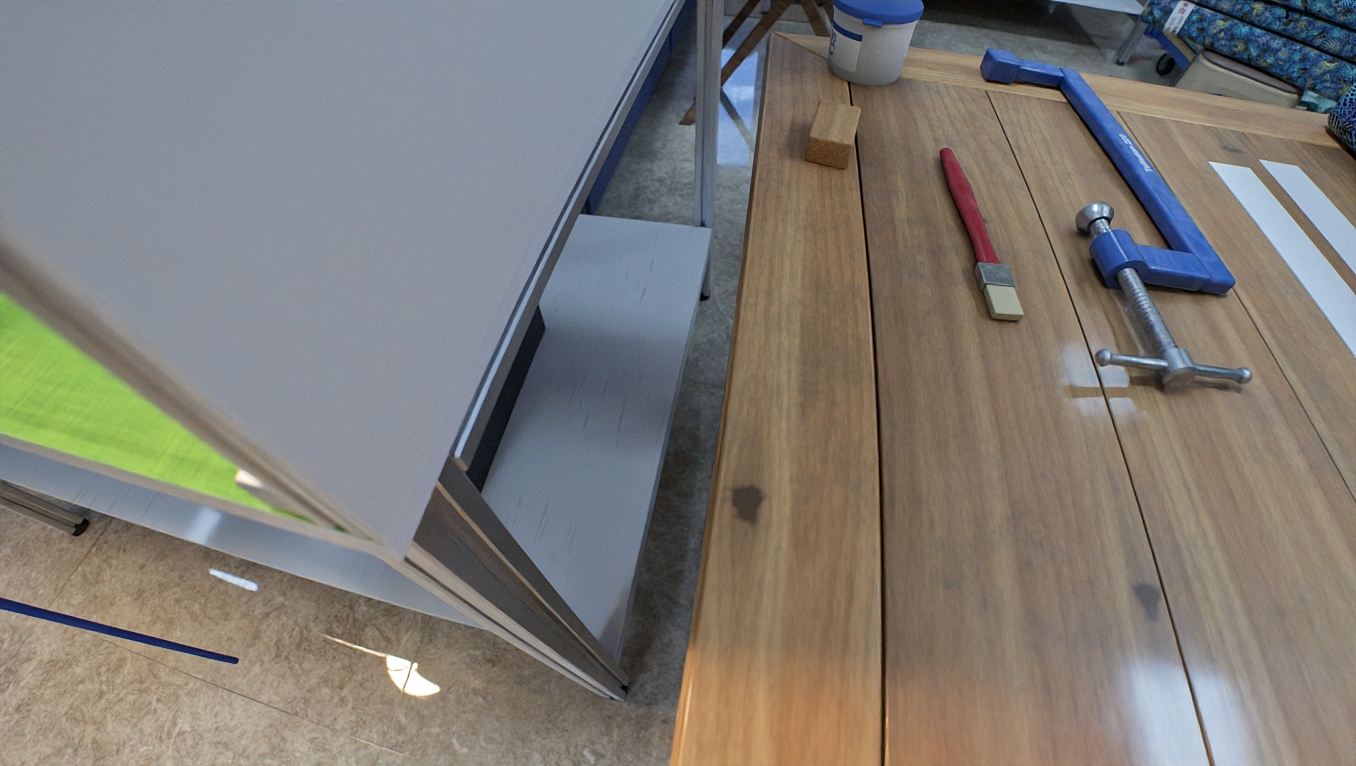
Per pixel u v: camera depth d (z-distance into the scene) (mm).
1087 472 247
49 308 73
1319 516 229
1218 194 385
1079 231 353
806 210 360
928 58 506
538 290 278
